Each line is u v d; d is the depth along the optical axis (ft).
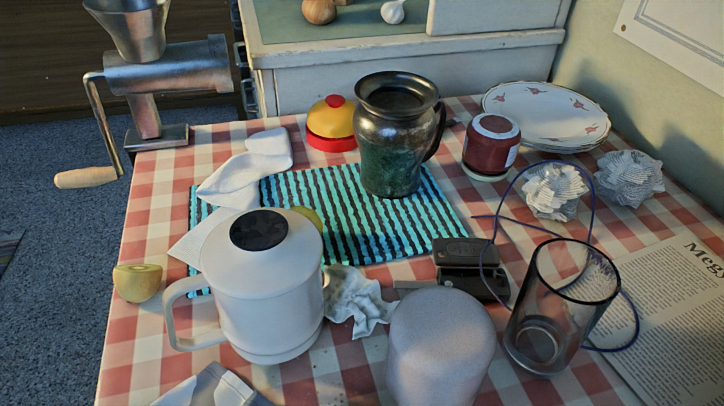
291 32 2.350
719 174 1.846
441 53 2.420
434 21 2.330
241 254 1.076
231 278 1.044
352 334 1.369
